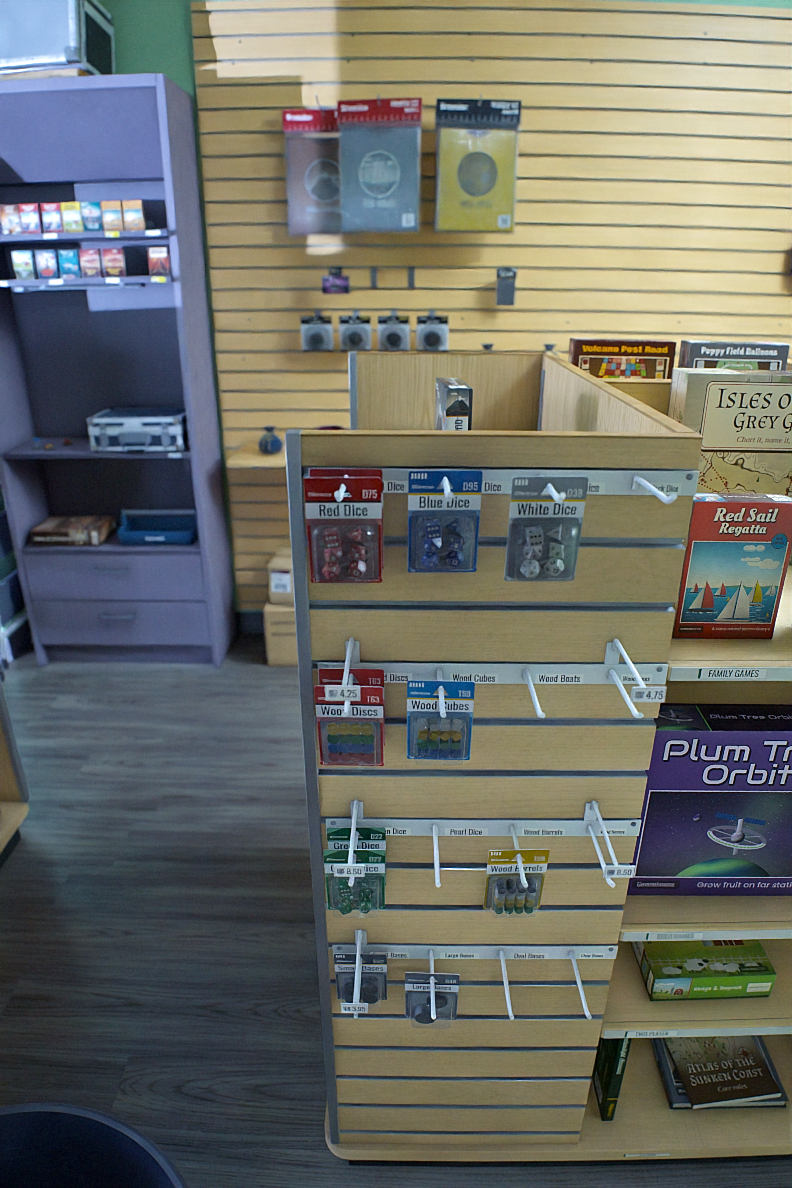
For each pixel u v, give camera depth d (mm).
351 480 709
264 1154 1336
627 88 2501
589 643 851
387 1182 1293
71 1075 1469
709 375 1049
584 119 2543
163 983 1681
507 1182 1291
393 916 1024
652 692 722
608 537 801
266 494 3105
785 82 2478
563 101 2522
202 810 2247
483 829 956
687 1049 1366
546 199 2649
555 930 1031
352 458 770
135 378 2879
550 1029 1116
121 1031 1566
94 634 3010
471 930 1033
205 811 2243
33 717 2714
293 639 3031
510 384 1587
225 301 2804
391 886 1002
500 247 2717
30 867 2014
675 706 1034
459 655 860
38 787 2338
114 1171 874
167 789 2338
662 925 1043
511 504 728
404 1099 1190
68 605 2960
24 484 2891
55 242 2627
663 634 846
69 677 2990
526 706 886
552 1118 1208
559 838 965
